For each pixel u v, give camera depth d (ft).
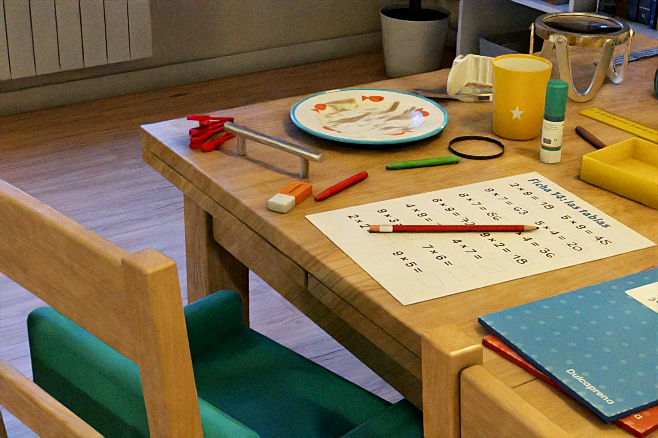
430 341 2.219
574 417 2.834
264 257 4.304
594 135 4.672
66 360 3.573
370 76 13.318
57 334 3.590
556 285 3.472
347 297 3.500
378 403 3.969
